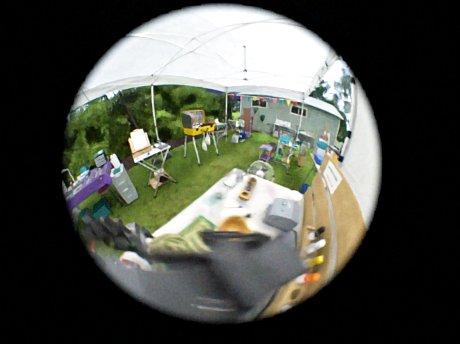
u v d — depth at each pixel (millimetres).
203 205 530
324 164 357
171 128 3581
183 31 397
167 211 1196
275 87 2304
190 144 3554
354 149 185
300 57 507
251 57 1397
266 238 159
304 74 904
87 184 418
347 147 260
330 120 2656
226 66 1850
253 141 3973
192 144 3550
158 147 1332
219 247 62
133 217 942
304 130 4043
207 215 474
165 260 51
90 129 1001
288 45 400
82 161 847
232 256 54
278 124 4533
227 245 64
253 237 139
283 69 1293
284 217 330
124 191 1031
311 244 153
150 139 3253
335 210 155
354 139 180
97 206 671
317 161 989
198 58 1255
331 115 2486
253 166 2292
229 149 3159
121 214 909
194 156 2657
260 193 609
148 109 2507
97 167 753
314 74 662
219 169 2184
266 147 2173
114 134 1957
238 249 61
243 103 5635
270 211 391
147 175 1858
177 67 1330
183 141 3878
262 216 459
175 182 1766
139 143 1104
